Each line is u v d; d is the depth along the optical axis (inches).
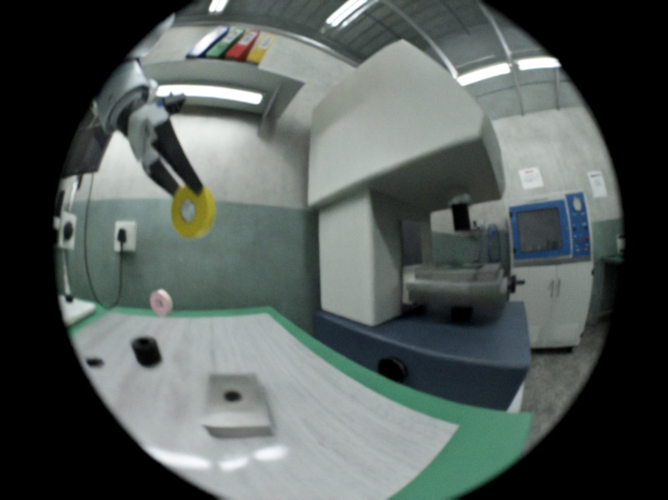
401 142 12.72
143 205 12.60
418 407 4.57
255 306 21.33
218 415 2.99
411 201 22.68
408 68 10.75
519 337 7.88
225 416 3.07
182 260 16.10
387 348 14.00
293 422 4.14
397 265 20.25
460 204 16.15
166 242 14.85
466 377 7.91
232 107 19.44
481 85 49.53
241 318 16.03
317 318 23.36
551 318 22.90
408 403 4.98
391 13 39.07
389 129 13.59
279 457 2.24
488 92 47.21
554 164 30.43
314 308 26.58
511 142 47.64
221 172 19.55
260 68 13.52
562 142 22.18
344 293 20.87
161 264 14.20
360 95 16.39
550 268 26.45
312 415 4.66
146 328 7.77
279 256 24.11
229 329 12.73
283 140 25.29
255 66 13.06
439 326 15.17
